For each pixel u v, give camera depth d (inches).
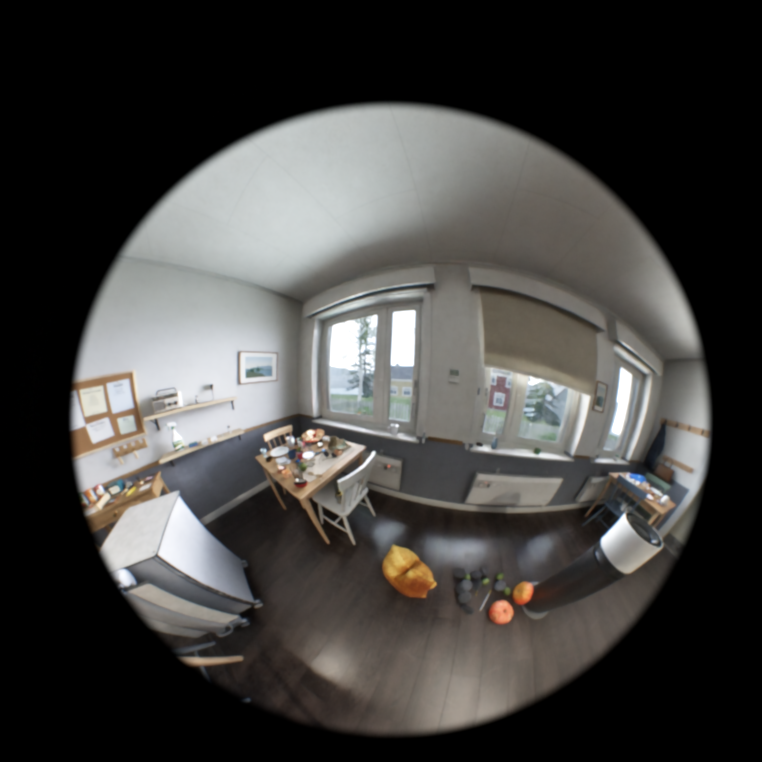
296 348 60.84
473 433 41.95
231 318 22.44
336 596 15.57
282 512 39.89
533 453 35.07
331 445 47.28
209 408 23.85
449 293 31.84
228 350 26.76
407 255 26.77
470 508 48.09
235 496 32.39
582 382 17.98
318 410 69.86
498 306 26.17
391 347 50.76
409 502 57.06
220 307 15.81
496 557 23.67
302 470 31.18
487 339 31.41
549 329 20.25
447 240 16.97
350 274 37.17
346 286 38.68
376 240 19.86
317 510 46.70
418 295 37.37
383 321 48.26
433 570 25.18
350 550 32.03
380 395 57.21
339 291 40.27
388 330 48.87
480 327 32.18
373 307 47.70
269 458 34.22
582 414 21.71
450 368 39.03
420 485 54.48
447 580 20.93
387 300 42.49
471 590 15.67
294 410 68.82
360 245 21.57
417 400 52.29
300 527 36.14
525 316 23.16
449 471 48.33
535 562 14.56
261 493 45.09
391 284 33.46
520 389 36.26
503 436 42.89
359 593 17.77
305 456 33.61
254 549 19.28
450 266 27.35
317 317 52.04
